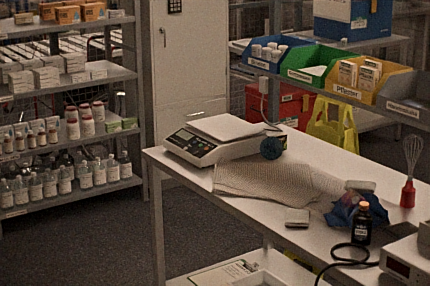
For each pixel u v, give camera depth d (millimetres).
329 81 2530
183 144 2810
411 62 7137
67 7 3848
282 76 2762
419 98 2449
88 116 4139
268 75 2831
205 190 2518
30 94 3829
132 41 4456
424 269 1781
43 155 5260
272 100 3183
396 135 5525
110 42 4470
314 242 2117
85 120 4130
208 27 4456
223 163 2732
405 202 2335
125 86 4683
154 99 4380
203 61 4511
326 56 2833
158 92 4382
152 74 4318
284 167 2703
